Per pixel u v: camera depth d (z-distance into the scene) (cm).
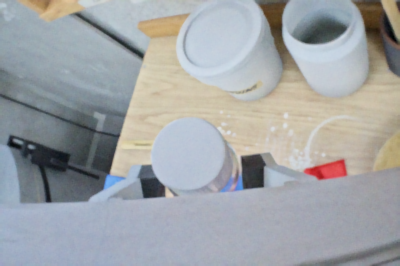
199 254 7.0
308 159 41.6
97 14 64.7
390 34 34.7
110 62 87.2
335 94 40.6
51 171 106.5
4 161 99.2
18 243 7.5
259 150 46.3
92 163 200.2
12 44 88.7
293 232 7.3
